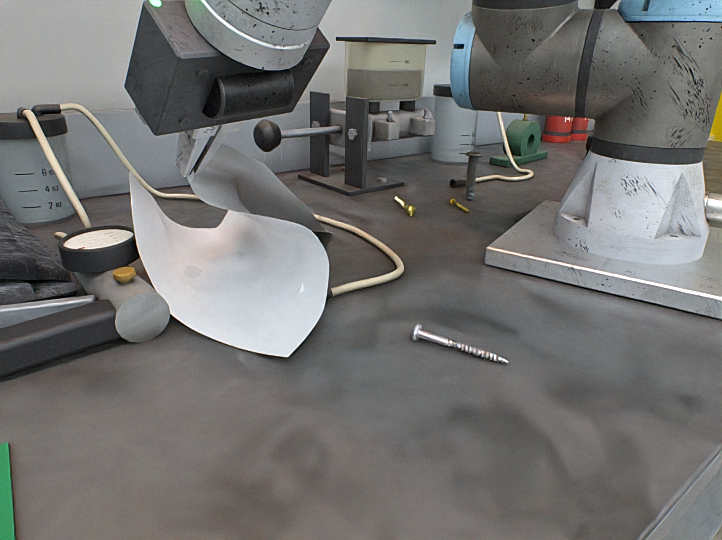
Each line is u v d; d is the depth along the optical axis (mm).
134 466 243
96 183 642
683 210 445
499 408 290
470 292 427
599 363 335
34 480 233
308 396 295
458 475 243
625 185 444
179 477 237
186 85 264
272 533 212
